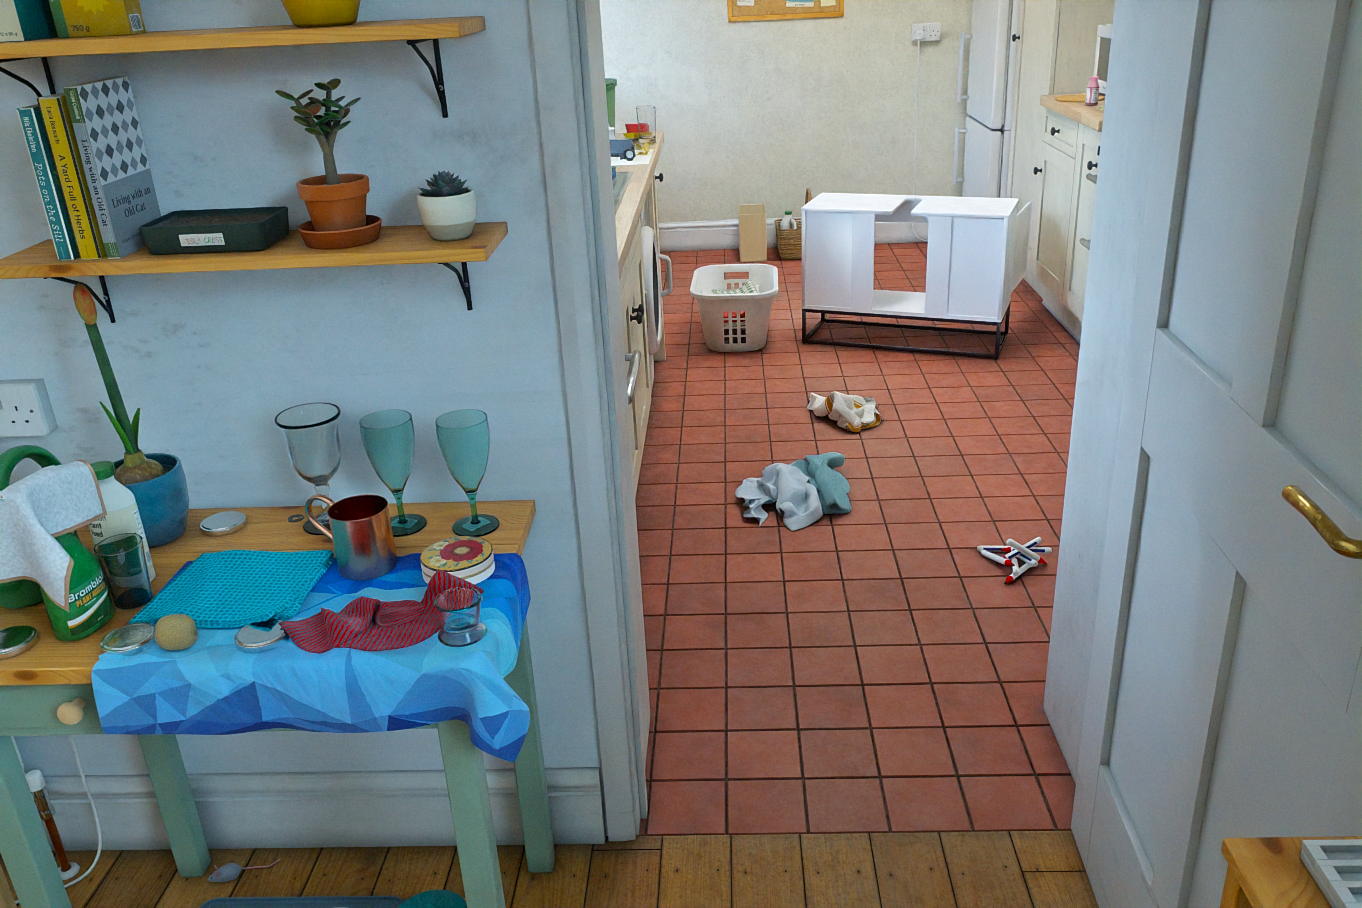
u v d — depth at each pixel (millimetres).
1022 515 3167
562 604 1876
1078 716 2114
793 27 5762
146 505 1627
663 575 2950
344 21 1408
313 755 2022
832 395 3832
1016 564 2865
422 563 1529
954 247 4257
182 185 1609
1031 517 3154
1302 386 1147
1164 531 1559
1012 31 5140
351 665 1368
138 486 1614
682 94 5913
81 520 1430
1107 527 1779
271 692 1387
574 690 1946
